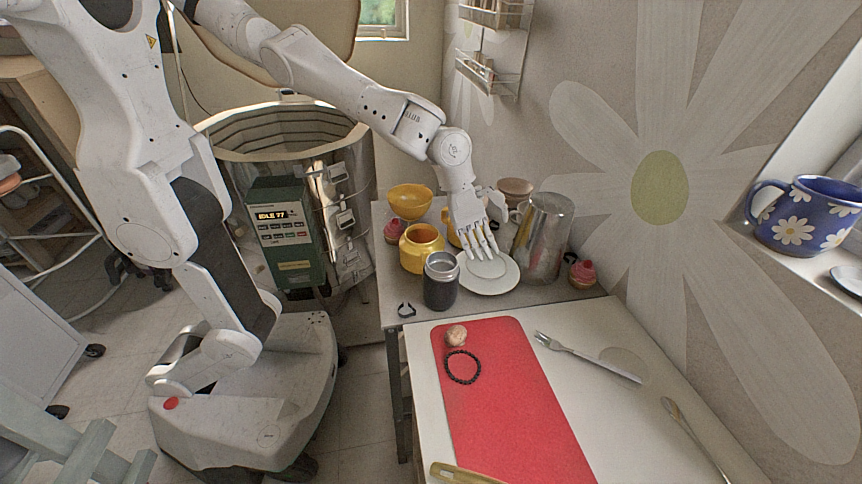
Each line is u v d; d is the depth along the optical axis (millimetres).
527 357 622
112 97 528
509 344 643
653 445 511
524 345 643
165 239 662
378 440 1327
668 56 575
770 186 477
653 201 635
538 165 1057
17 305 1253
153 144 599
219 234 808
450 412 538
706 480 477
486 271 743
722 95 494
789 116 419
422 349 632
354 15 1429
